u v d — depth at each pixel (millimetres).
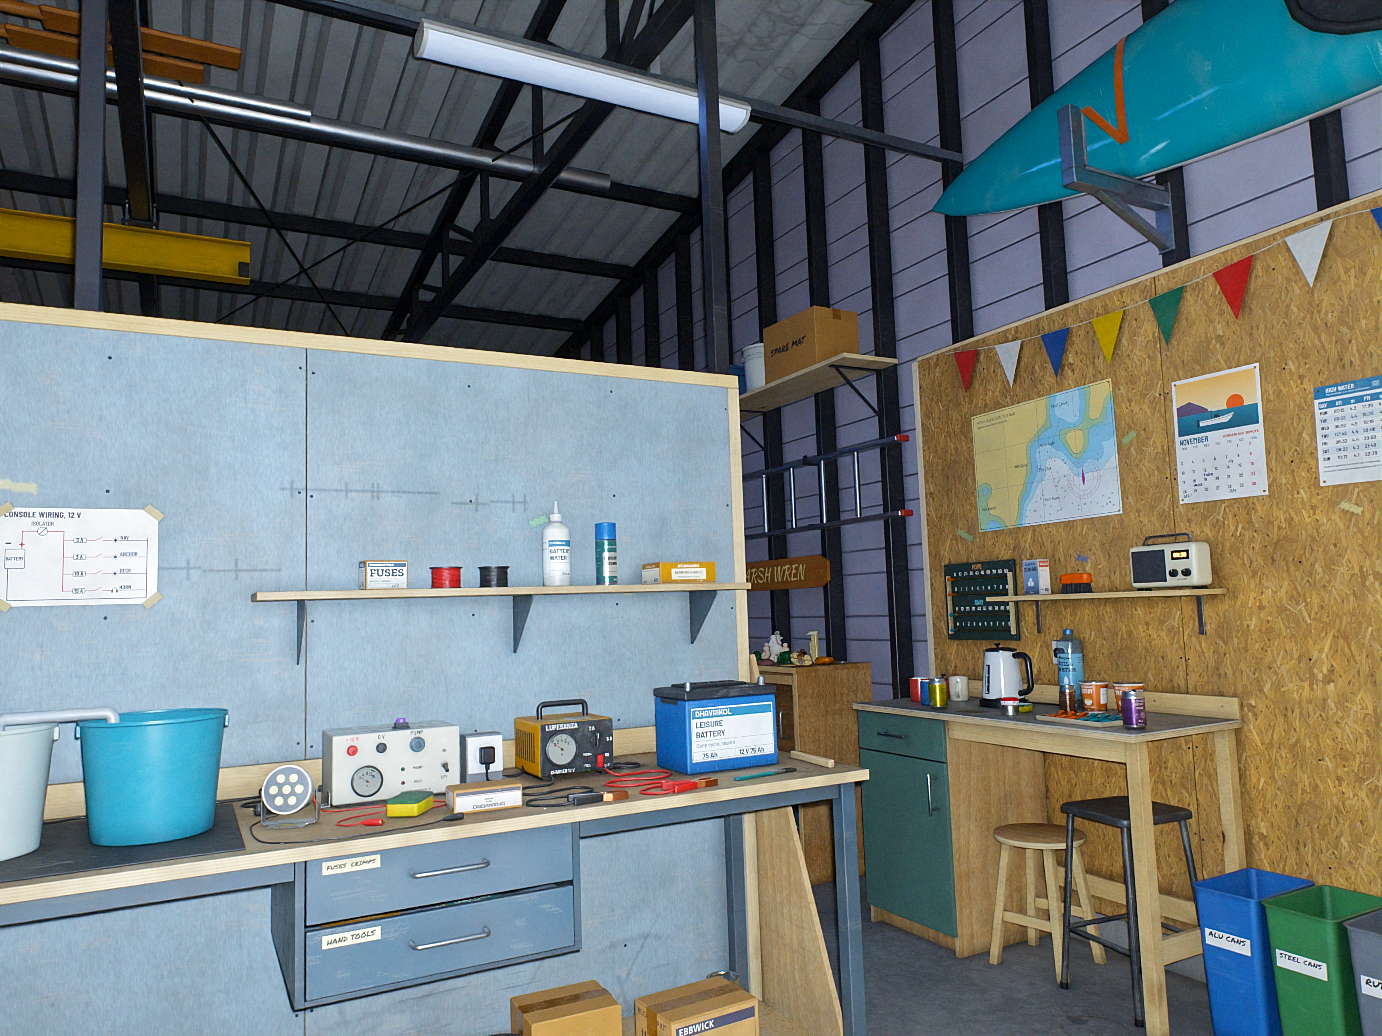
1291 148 3026
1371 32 2490
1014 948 3517
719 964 2696
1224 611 3097
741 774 2234
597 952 2530
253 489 2244
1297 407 2903
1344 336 2788
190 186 5813
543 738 2228
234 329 2258
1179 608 3236
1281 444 2944
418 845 1783
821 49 5034
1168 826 3262
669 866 2652
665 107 3577
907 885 3658
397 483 2403
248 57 4794
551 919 1889
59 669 2030
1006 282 4066
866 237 4904
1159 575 3182
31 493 2037
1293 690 2902
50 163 5469
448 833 1778
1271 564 2966
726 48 5059
